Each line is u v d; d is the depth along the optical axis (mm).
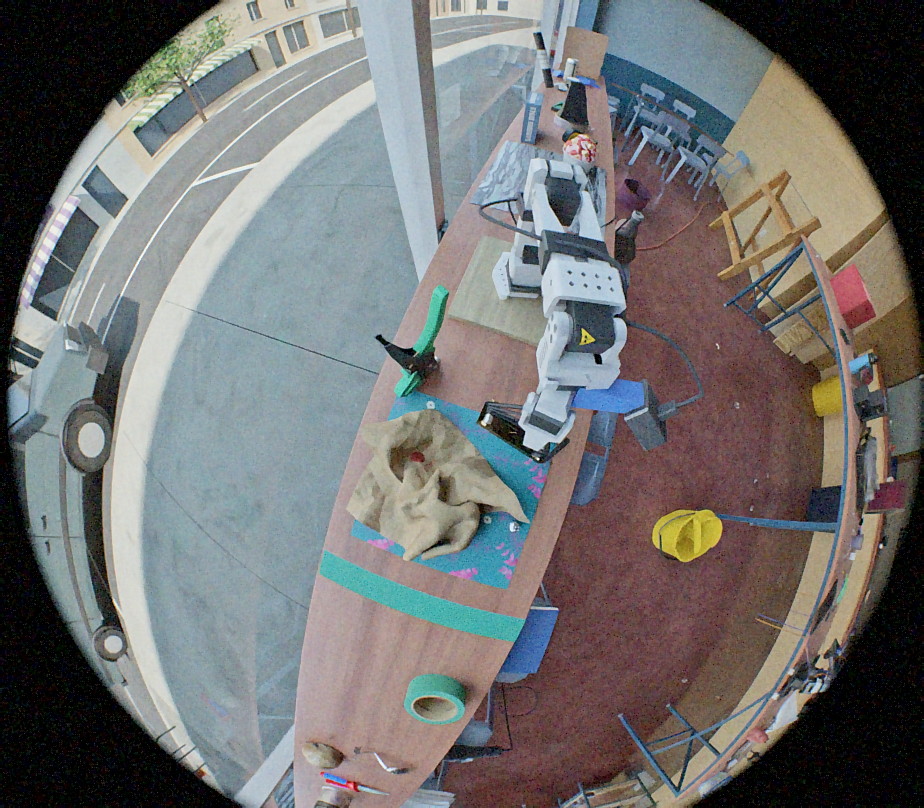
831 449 1246
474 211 509
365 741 262
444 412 419
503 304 442
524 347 442
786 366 1594
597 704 1043
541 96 472
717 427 1476
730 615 1126
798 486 1328
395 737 273
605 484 1416
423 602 356
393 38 141
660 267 1748
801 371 1589
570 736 958
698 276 1752
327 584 358
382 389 427
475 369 434
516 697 1103
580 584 1291
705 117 1601
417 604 355
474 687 316
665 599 1231
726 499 1362
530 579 365
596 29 1127
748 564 1222
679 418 1492
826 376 1467
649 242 1804
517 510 331
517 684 1132
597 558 1323
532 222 260
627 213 1874
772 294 1493
